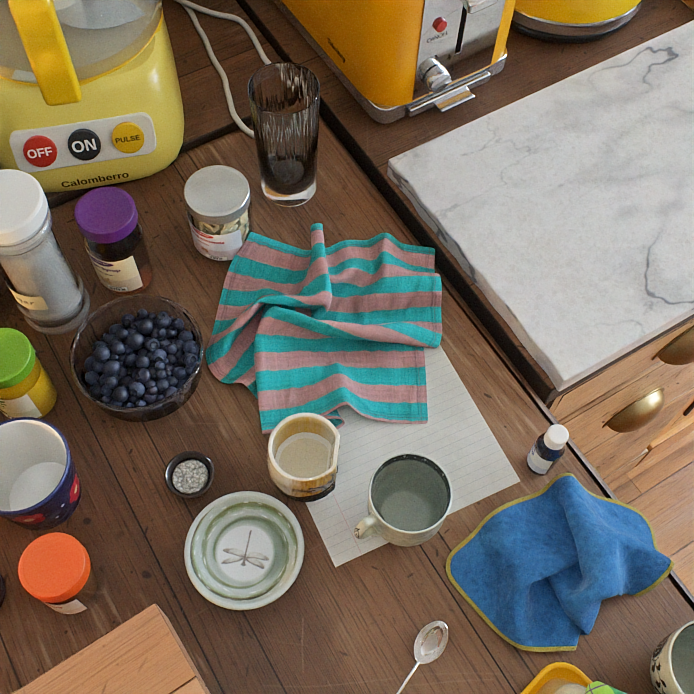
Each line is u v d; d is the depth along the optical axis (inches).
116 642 23.52
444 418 30.22
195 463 28.60
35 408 28.82
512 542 27.25
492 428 30.10
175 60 38.30
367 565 27.67
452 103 36.32
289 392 30.15
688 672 25.96
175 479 28.35
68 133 32.17
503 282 31.64
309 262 32.82
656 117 35.80
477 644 26.58
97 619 26.64
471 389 30.81
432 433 29.93
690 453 66.35
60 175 33.22
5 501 27.90
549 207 33.38
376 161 35.54
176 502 28.51
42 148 32.07
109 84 31.79
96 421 29.83
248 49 38.75
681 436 65.60
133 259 30.36
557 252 32.36
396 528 25.52
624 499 64.41
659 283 31.80
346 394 29.54
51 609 26.75
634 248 32.54
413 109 35.86
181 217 34.14
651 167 34.49
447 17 32.47
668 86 36.69
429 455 29.53
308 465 28.72
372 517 25.77
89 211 29.09
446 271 33.89
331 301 32.36
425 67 34.14
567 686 25.91
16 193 26.39
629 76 36.91
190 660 24.62
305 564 27.63
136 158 33.49
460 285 33.33
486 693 25.90
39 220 26.40
